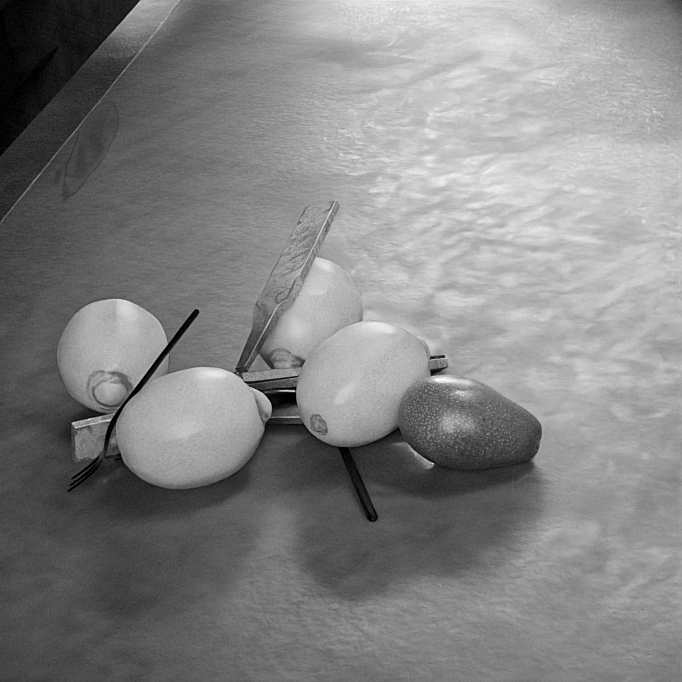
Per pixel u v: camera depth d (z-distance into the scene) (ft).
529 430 3.338
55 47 11.653
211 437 3.339
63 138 5.744
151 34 6.900
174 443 3.328
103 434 3.521
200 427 3.331
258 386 3.643
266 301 3.728
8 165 5.543
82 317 3.742
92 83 6.330
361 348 3.389
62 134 5.787
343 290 3.788
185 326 3.353
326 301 3.743
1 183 5.383
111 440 3.451
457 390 3.319
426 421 3.309
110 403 3.670
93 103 6.087
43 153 5.617
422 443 3.329
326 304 3.741
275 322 3.685
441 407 3.301
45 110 6.075
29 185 5.335
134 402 3.388
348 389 3.354
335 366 3.375
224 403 3.358
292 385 3.656
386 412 3.388
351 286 3.828
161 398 3.357
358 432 3.388
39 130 5.860
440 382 3.341
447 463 3.338
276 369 3.632
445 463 3.340
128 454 3.383
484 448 3.306
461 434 3.292
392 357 3.393
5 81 10.886
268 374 3.624
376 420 3.385
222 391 3.369
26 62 11.343
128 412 3.384
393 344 3.410
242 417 3.374
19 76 11.037
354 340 3.409
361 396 3.357
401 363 3.400
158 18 7.134
